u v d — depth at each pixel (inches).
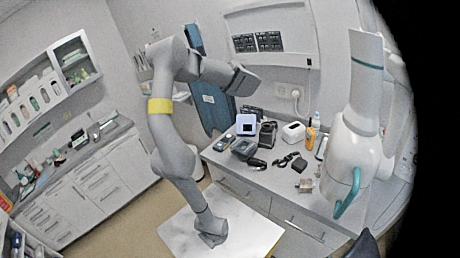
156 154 12.57
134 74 78.03
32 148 57.14
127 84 77.67
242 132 30.76
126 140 63.07
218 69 14.60
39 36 43.74
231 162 27.23
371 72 3.55
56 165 52.72
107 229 64.93
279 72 25.31
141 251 52.01
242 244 20.01
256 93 33.00
